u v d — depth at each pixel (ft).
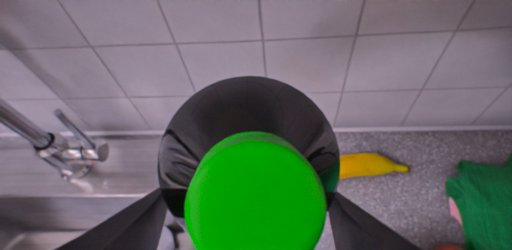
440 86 1.370
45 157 1.487
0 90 1.520
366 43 1.177
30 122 1.377
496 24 1.090
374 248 0.287
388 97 1.448
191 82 1.408
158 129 1.775
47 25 1.166
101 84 1.448
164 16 1.107
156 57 1.282
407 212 1.450
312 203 0.214
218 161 0.211
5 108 1.260
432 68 1.278
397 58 1.237
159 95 1.501
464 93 1.405
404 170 1.496
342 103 1.499
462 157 1.559
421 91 1.404
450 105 1.483
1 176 1.738
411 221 1.428
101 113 1.656
